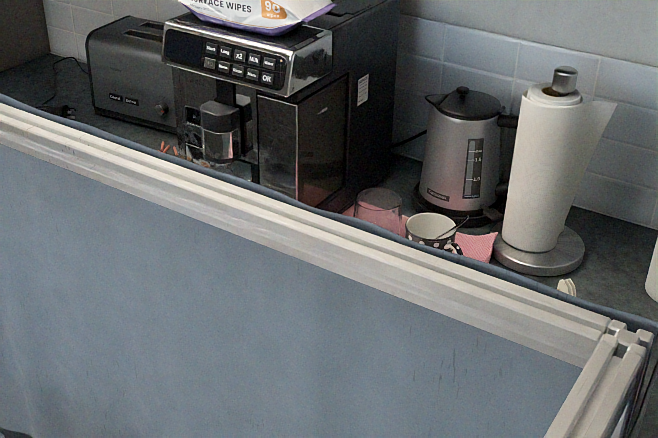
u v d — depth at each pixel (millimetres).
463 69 1633
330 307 766
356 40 1430
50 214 958
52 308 1058
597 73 1493
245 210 717
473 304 623
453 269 645
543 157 1353
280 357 841
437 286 635
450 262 654
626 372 548
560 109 1307
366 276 671
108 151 815
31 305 1084
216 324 874
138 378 1012
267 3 1278
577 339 586
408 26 1657
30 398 1188
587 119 1353
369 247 681
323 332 783
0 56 2154
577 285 1404
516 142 1385
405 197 1646
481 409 723
